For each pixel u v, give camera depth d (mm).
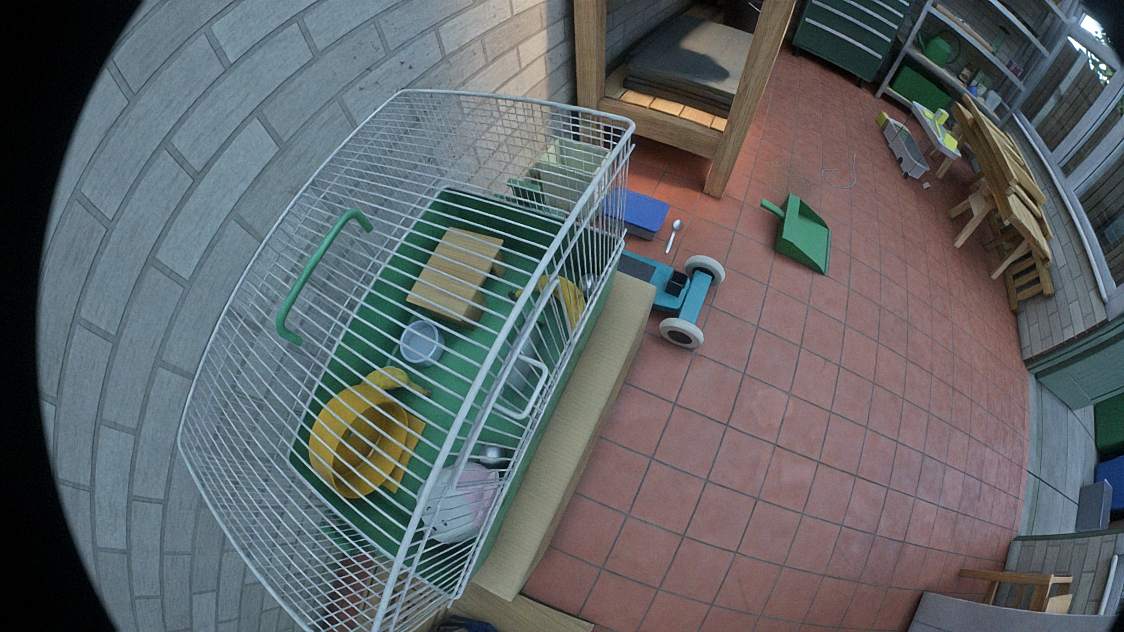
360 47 300
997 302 1054
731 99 876
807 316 965
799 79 1549
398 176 524
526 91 746
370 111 391
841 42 1408
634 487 788
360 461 463
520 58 648
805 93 1482
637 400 864
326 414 356
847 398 876
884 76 1605
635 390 873
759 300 976
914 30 1028
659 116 936
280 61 201
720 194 1089
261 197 281
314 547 544
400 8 310
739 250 1037
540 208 536
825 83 1580
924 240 1134
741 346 923
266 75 195
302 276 203
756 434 839
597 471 799
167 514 163
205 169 178
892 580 666
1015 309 1015
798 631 635
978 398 876
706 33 1043
